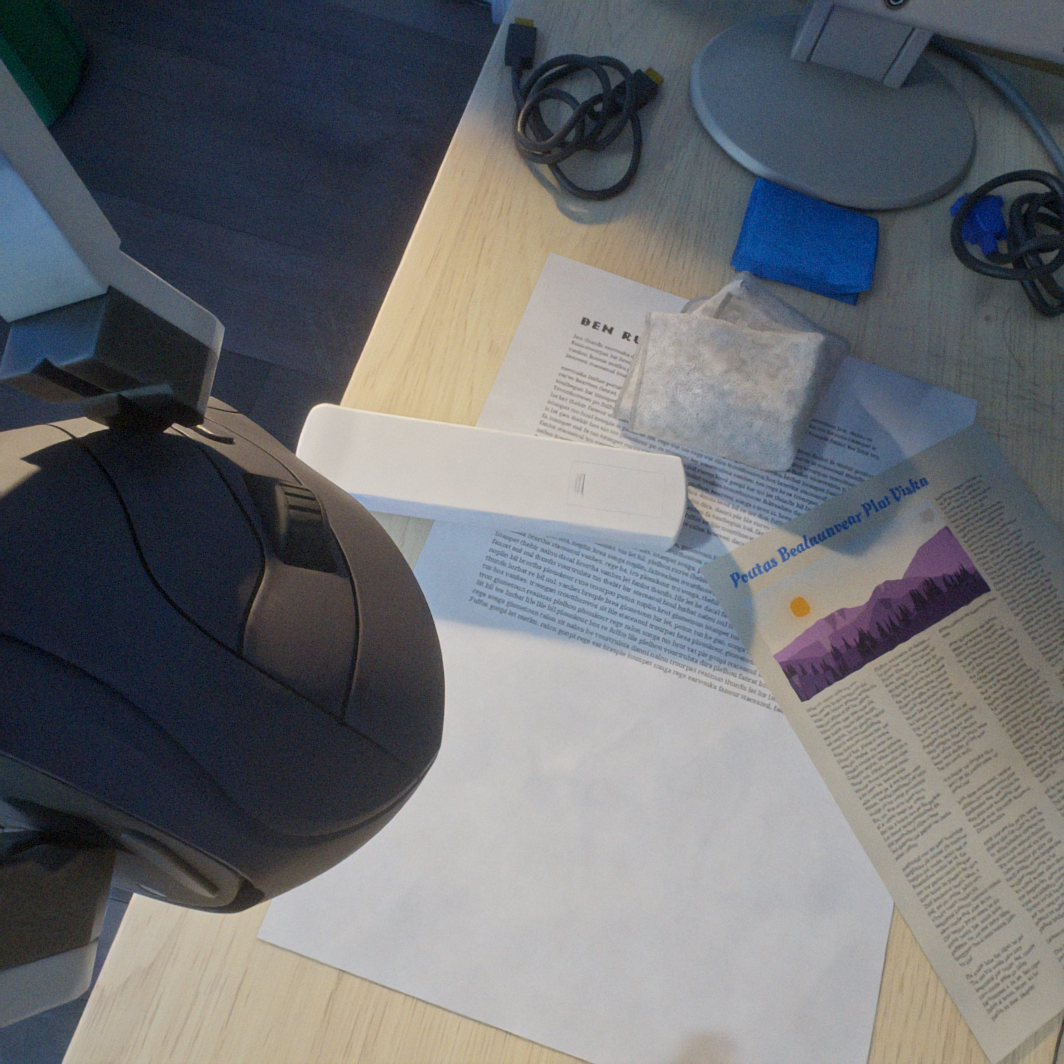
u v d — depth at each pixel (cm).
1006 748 35.1
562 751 33.3
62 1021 88.6
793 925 31.9
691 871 32.2
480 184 42.9
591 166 44.0
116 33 136.5
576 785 32.9
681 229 43.2
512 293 40.7
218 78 135.4
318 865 6.8
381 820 7.2
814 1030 30.7
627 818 32.6
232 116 133.0
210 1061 28.6
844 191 43.7
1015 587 37.8
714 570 36.6
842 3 39.7
